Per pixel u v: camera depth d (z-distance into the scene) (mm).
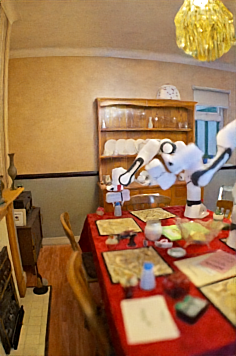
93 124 2933
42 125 2794
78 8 1758
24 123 2740
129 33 2328
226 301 771
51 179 2916
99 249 1296
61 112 2823
